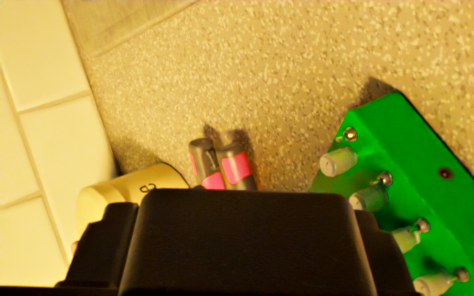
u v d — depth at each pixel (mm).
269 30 615
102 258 179
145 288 112
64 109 885
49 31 886
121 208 202
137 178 787
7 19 868
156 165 810
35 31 879
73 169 883
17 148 860
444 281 475
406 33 506
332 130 591
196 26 694
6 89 863
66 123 884
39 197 865
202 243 123
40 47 880
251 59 645
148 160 842
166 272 115
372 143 501
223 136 712
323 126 598
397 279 175
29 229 857
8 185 852
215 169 698
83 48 887
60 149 879
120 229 191
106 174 898
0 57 862
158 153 819
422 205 482
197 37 698
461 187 489
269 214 132
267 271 116
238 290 112
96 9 829
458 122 494
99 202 760
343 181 534
